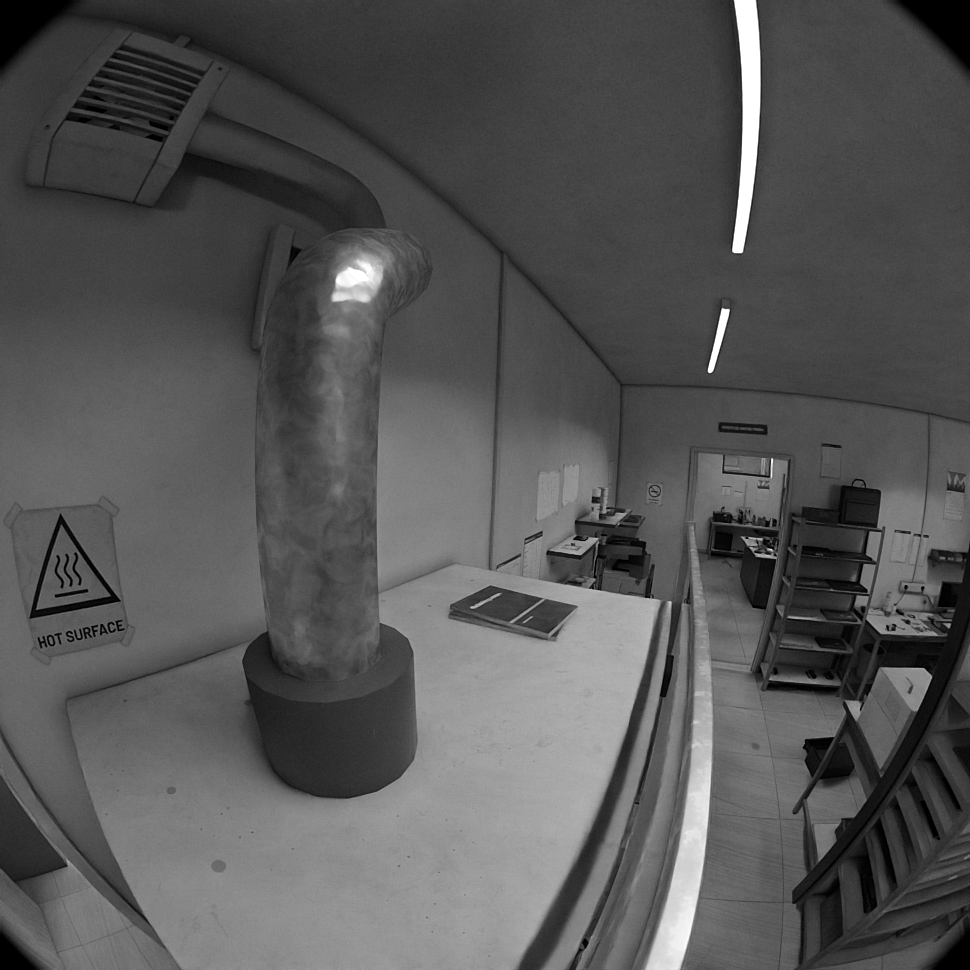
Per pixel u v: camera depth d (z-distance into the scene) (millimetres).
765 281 1010
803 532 2337
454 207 884
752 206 646
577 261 1173
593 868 201
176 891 112
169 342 379
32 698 201
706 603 4672
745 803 1421
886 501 2135
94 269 251
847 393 2094
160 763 235
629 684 481
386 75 391
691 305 1386
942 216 263
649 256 1056
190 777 235
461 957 125
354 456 281
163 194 294
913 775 471
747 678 2757
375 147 603
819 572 2516
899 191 308
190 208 340
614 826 244
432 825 250
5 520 199
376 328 286
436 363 921
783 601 2699
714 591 5130
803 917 542
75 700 254
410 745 325
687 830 90
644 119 470
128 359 331
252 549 541
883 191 344
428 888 184
